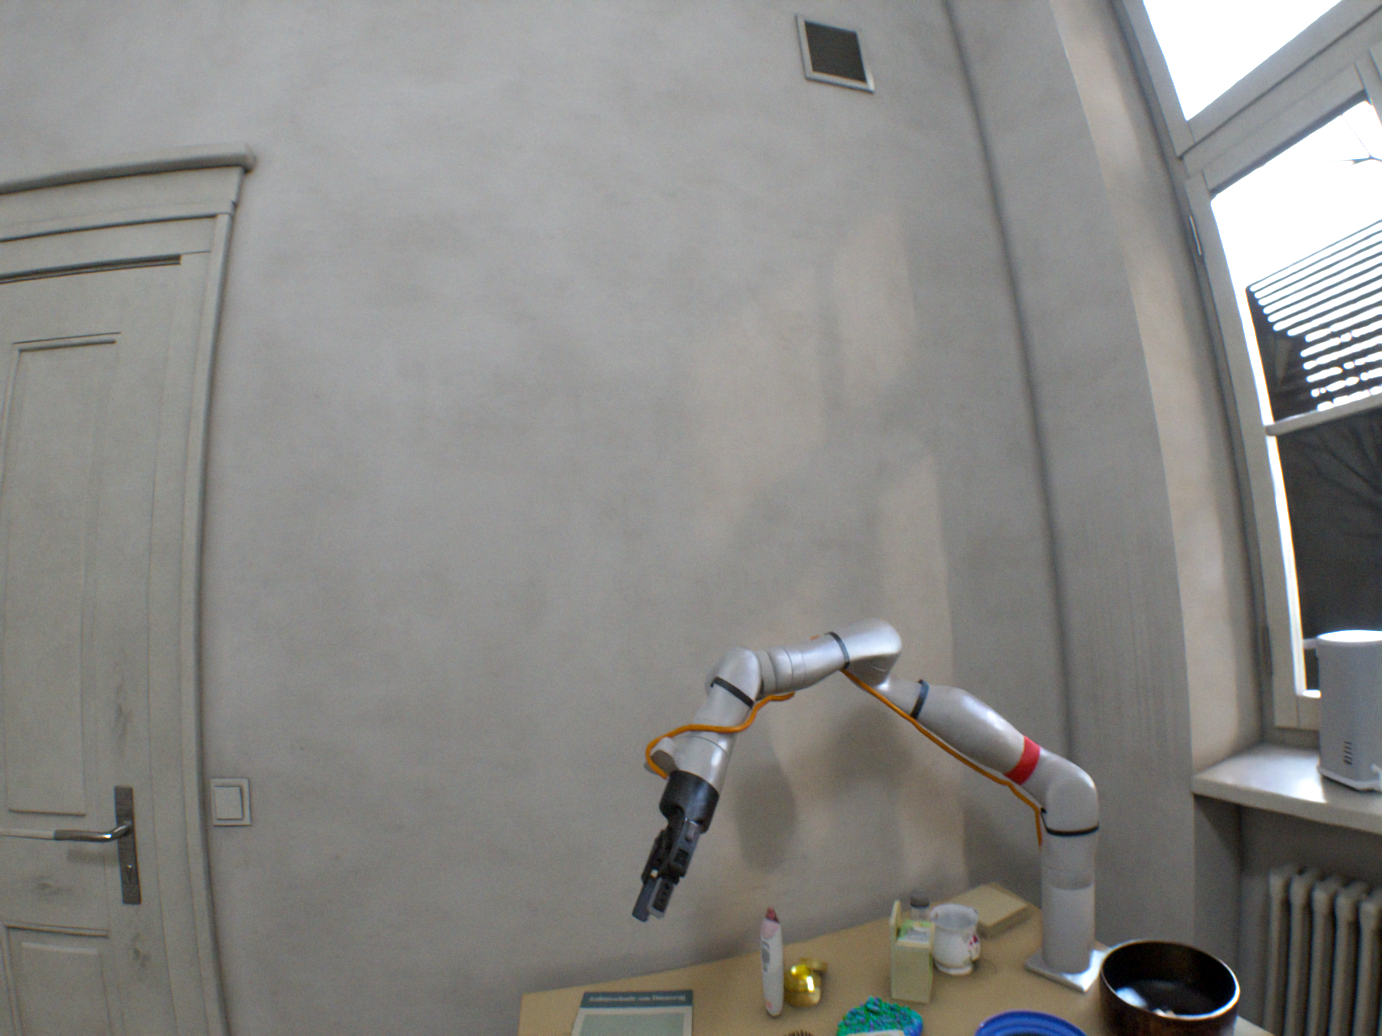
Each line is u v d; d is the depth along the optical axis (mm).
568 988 971
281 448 1030
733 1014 879
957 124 1542
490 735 1050
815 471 1274
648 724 1119
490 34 1249
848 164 1421
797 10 1470
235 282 1046
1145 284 1150
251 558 991
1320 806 731
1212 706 1035
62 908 804
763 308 1302
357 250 1113
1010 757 930
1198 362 1163
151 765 880
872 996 843
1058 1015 744
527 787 1052
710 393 1243
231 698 949
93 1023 785
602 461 1170
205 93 1075
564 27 1296
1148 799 1099
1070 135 1245
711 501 1210
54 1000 770
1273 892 837
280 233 1080
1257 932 948
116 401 960
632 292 1235
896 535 1299
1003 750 922
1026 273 1442
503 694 1066
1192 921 960
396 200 1146
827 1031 813
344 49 1163
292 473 1030
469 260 1164
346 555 1034
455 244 1162
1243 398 1106
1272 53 925
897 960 873
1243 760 993
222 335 1028
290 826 942
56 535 902
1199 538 1083
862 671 988
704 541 1195
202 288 1013
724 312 1278
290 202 1093
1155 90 1233
